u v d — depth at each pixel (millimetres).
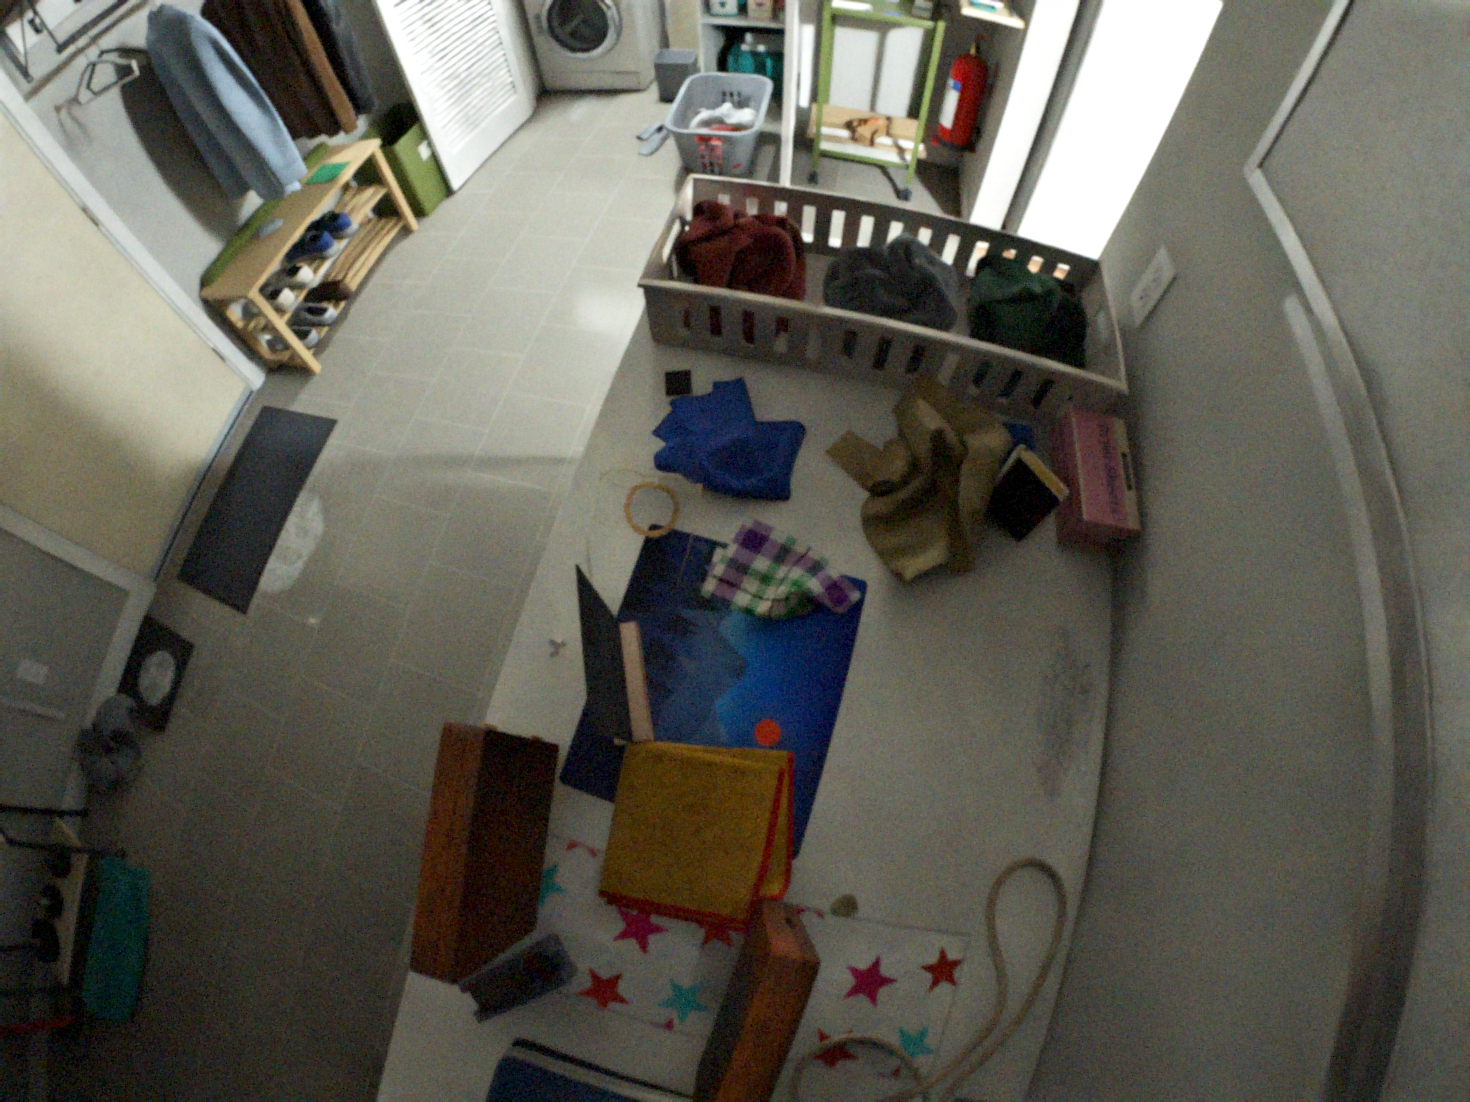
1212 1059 236
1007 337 720
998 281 726
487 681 1486
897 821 583
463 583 1605
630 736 606
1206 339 514
